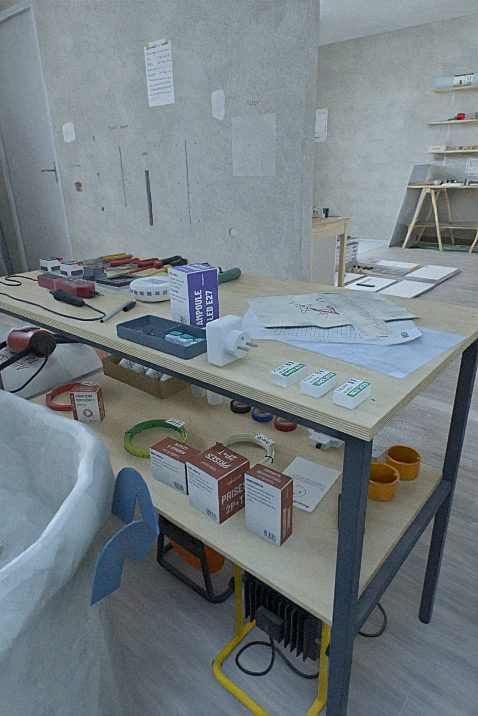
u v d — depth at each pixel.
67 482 0.791
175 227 2.807
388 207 6.444
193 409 1.266
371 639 1.101
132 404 1.301
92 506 0.603
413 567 1.292
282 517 0.785
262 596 0.968
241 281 1.127
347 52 6.184
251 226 2.436
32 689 0.559
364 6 4.838
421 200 5.608
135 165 2.869
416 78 5.754
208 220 2.618
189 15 2.294
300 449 1.076
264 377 0.617
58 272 1.269
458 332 0.758
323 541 0.814
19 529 0.922
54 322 0.884
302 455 1.054
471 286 4.093
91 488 0.613
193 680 1.025
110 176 3.056
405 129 6.007
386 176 6.337
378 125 6.206
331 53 6.321
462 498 1.548
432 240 6.200
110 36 2.678
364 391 0.543
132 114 2.753
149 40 2.503
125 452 1.083
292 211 2.250
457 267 4.819
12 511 0.954
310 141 2.144
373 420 0.508
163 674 1.038
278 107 2.134
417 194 6.000
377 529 0.837
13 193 4.057
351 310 0.875
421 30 5.571
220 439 1.124
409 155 6.069
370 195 6.556
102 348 0.842
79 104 3.038
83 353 1.629
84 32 2.806
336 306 0.902
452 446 0.949
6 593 0.484
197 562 1.251
